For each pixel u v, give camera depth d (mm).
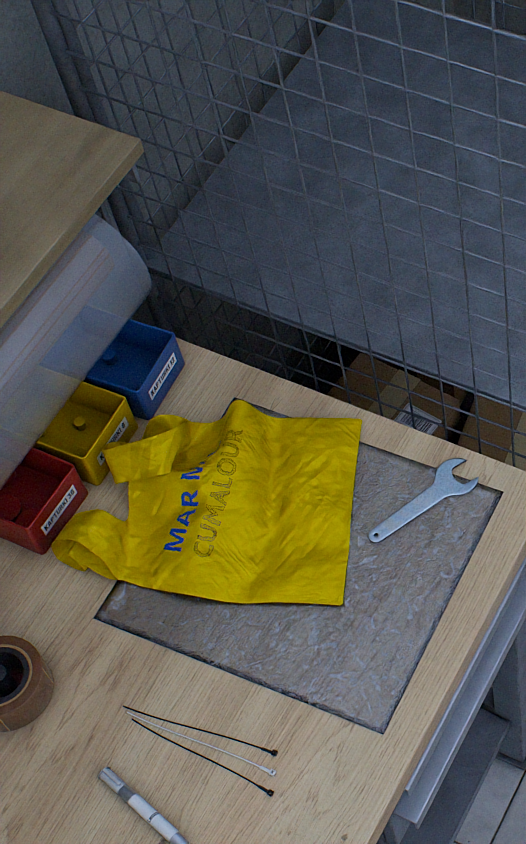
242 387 1981
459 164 2198
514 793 2591
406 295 2063
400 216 2144
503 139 2225
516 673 2270
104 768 1673
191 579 1794
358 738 1705
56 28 1723
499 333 2023
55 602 1808
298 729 1712
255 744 1703
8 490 1893
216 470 1841
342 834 1643
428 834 2350
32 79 1832
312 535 1842
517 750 2564
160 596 1810
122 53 1990
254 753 1697
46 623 1793
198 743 1705
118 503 1884
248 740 1706
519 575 1870
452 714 1791
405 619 1787
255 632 1781
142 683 1747
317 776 1680
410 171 2192
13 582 1824
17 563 1839
